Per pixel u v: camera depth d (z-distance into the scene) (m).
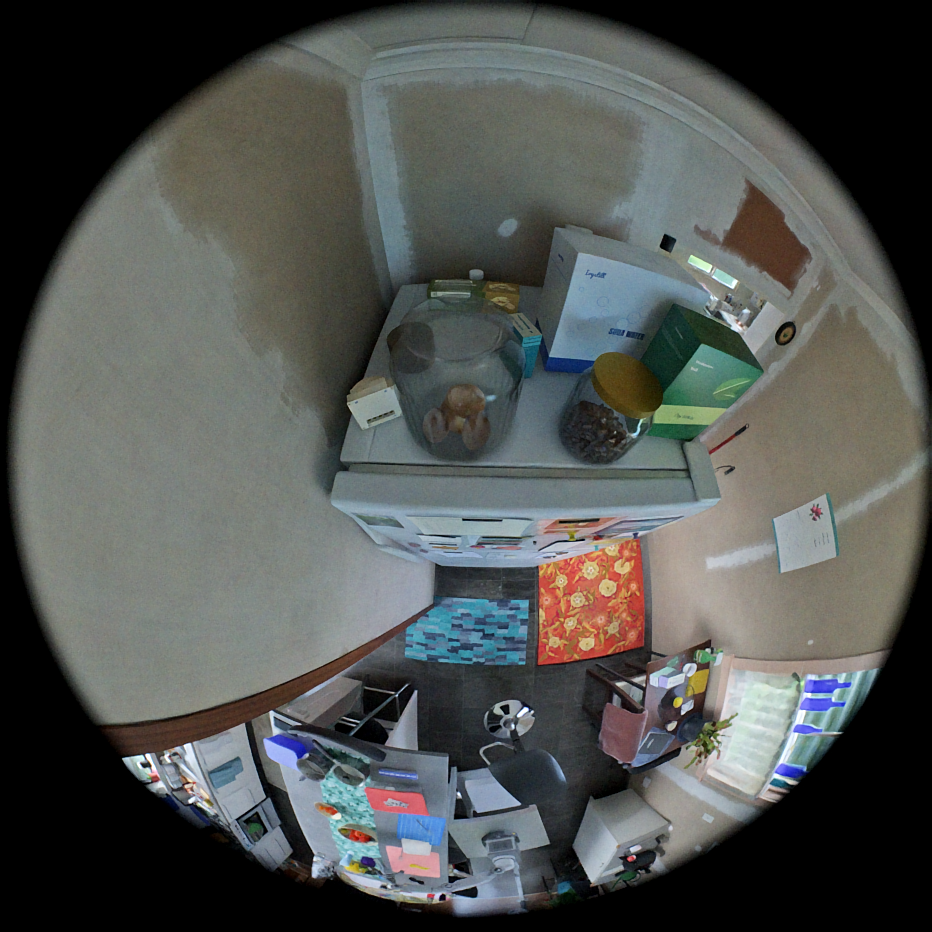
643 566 1.882
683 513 0.411
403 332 0.460
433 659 1.595
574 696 1.419
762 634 0.595
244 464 0.238
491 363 0.505
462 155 0.345
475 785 0.891
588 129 0.234
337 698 1.101
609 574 1.866
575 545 0.726
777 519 0.721
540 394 0.471
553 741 1.221
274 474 0.295
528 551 0.840
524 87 0.154
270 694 0.186
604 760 1.040
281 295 0.258
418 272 0.663
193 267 0.110
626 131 0.205
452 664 1.584
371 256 0.512
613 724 0.790
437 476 0.396
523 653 1.615
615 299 0.334
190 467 0.158
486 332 0.550
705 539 1.283
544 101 0.185
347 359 0.493
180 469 0.145
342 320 0.445
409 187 0.420
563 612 1.749
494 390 0.473
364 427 0.438
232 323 0.188
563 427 0.417
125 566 0.068
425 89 0.164
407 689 1.472
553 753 1.156
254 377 0.243
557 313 0.392
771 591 0.647
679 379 0.296
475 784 0.903
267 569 0.263
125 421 0.081
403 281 0.689
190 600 0.131
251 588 0.225
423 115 0.235
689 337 0.254
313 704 0.933
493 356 0.514
